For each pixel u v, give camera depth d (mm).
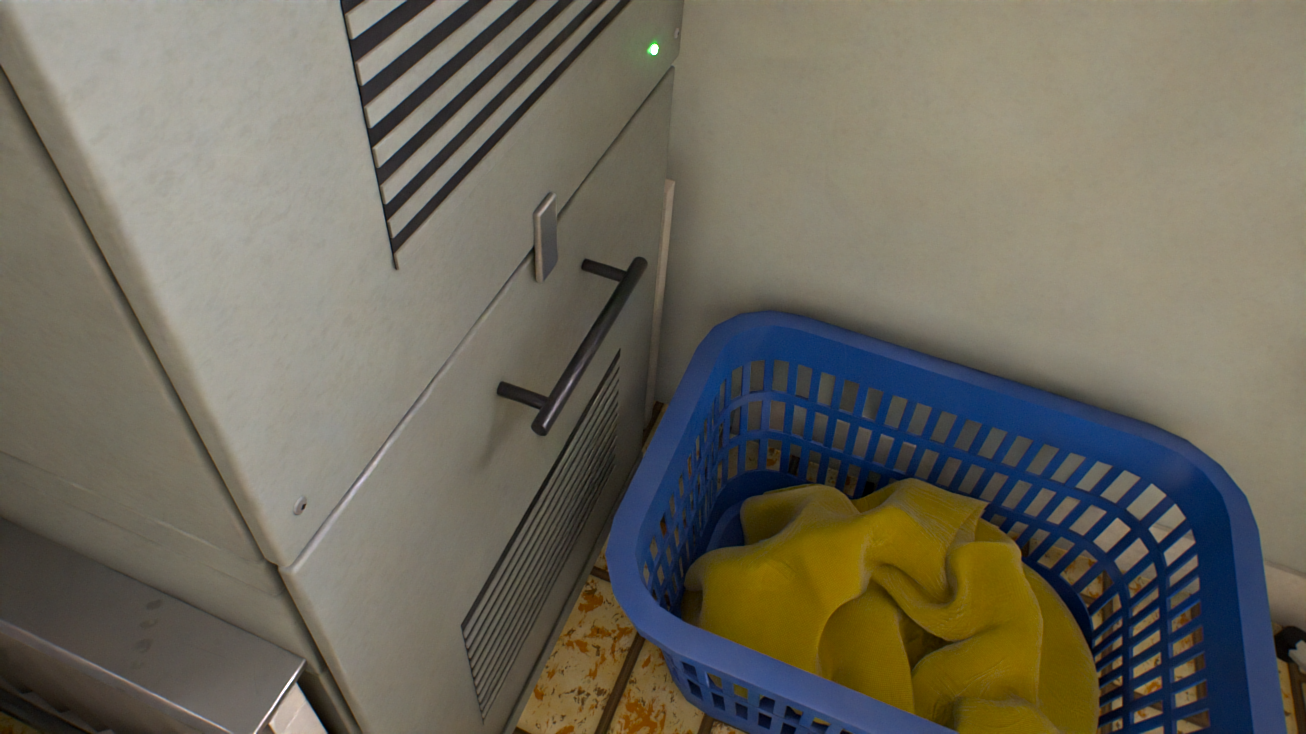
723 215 945
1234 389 847
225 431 301
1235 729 683
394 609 495
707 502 1006
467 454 530
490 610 674
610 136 594
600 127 569
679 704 921
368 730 519
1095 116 723
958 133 779
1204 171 719
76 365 300
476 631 651
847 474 1140
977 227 836
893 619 837
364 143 326
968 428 1018
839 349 937
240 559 377
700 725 907
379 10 306
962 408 920
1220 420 877
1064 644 881
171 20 228
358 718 506
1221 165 711
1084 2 669
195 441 309
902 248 885
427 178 377
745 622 849
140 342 270
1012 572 839
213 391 288
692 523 947
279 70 271
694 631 697
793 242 933
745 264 980
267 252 293
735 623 854
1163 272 793
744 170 895
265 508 338
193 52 238
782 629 833
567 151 526
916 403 938
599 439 841
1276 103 665
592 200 607
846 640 838
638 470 804
